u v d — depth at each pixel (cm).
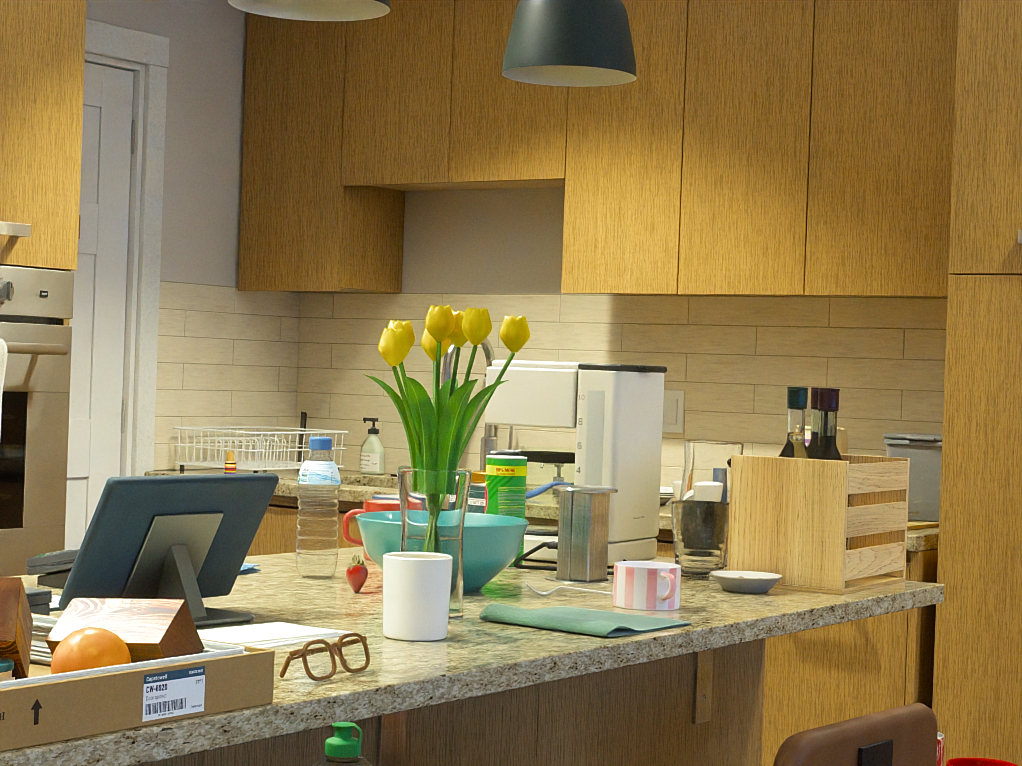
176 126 549.1
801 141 465.2
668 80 486.6
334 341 586.2
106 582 229.4
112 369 534.9
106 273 531.9
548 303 542.0
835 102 460.3
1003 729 399.3
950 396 407.0
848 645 419.3
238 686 174.7
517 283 549.0
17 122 419.9
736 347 507.8
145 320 539.1
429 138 529.5
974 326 404.2
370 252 559.4
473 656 212.8
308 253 553.7
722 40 478.0
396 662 206.4
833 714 421.1
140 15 536.2
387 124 538.0
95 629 171.6
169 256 548.5
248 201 567.2
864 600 284.5
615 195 495.0
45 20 425.4
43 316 427.5
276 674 195.6
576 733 276.6
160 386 546.2
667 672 297.5
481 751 257.3
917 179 448.1
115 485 221.8
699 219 480.9
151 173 539.2
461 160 523.2
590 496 292.1
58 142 429.7
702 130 480.8
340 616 242.6
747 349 506.0
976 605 403.0
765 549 294.7
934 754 216.9
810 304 495.8
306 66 555.3
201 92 556.9
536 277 545.3
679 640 239.4
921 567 411.7
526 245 547.5
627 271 492.6
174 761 209.7
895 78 451.7
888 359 483.4
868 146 455.3
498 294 552.0
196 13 554.2
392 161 536.7
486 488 310.5
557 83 311.4
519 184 537.1
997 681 400.2
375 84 540.6
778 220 468.4
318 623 235.3
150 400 541.7
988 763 263.7
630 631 237.3
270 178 562.4
